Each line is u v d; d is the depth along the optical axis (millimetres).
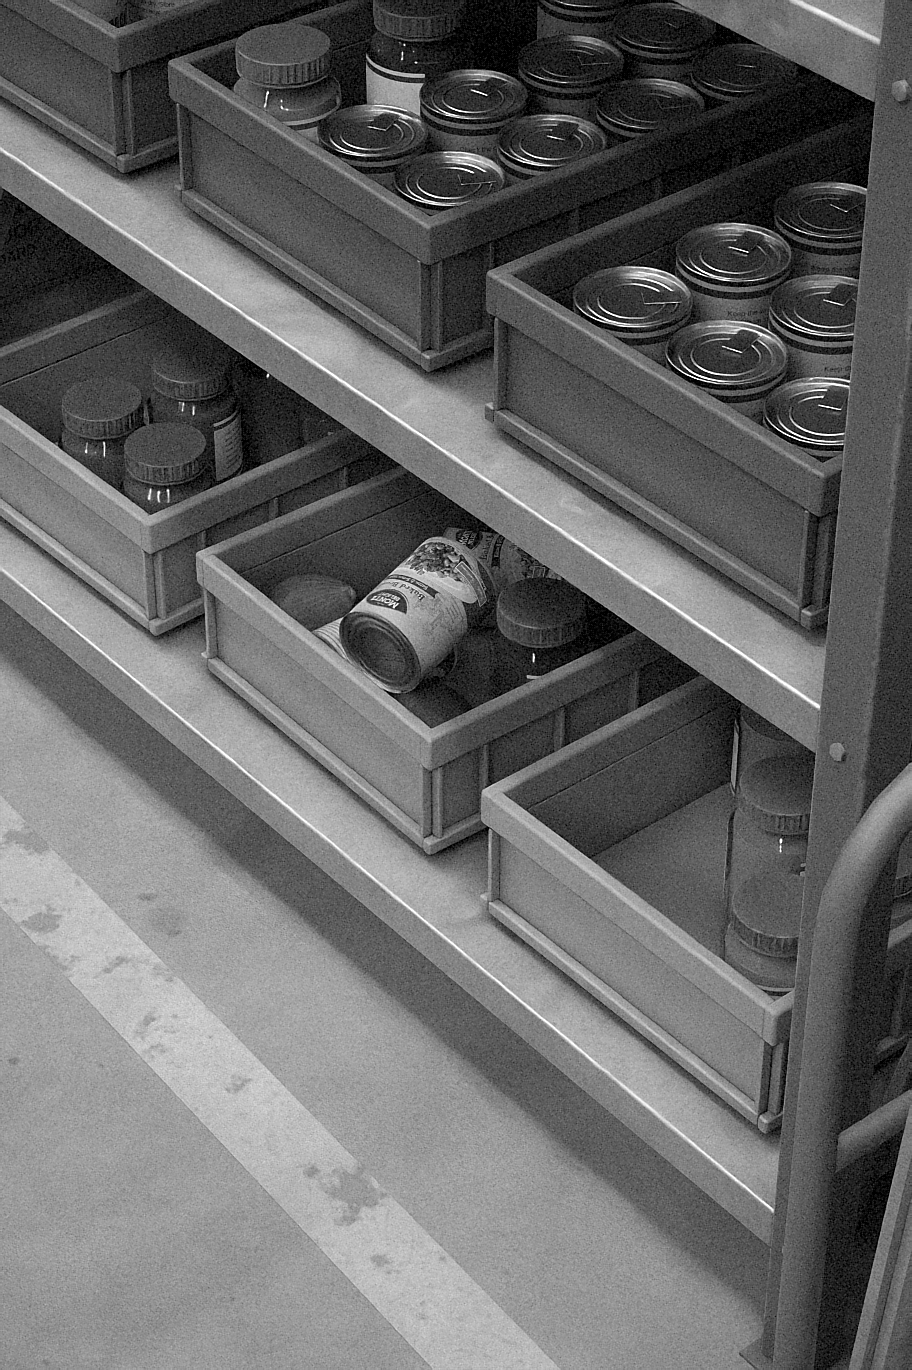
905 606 1771
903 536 1736
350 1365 2173
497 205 2073
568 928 2252
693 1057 2181
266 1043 2423
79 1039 2426
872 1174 2102
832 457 1874
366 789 2410
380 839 2397
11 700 2760
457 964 2308
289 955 2502
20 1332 2196
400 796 2385
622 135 2191
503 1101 2374
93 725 2733
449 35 2255
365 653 2424
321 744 2453
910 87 1577
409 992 2468
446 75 2246
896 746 1836
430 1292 2225
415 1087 2386
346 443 2622
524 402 2038
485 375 2127
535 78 2243
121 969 2488
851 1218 2082
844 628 1789
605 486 1988
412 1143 2340
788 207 2099
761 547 1902
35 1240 2264
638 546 1969
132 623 2614
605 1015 2245
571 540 1977
